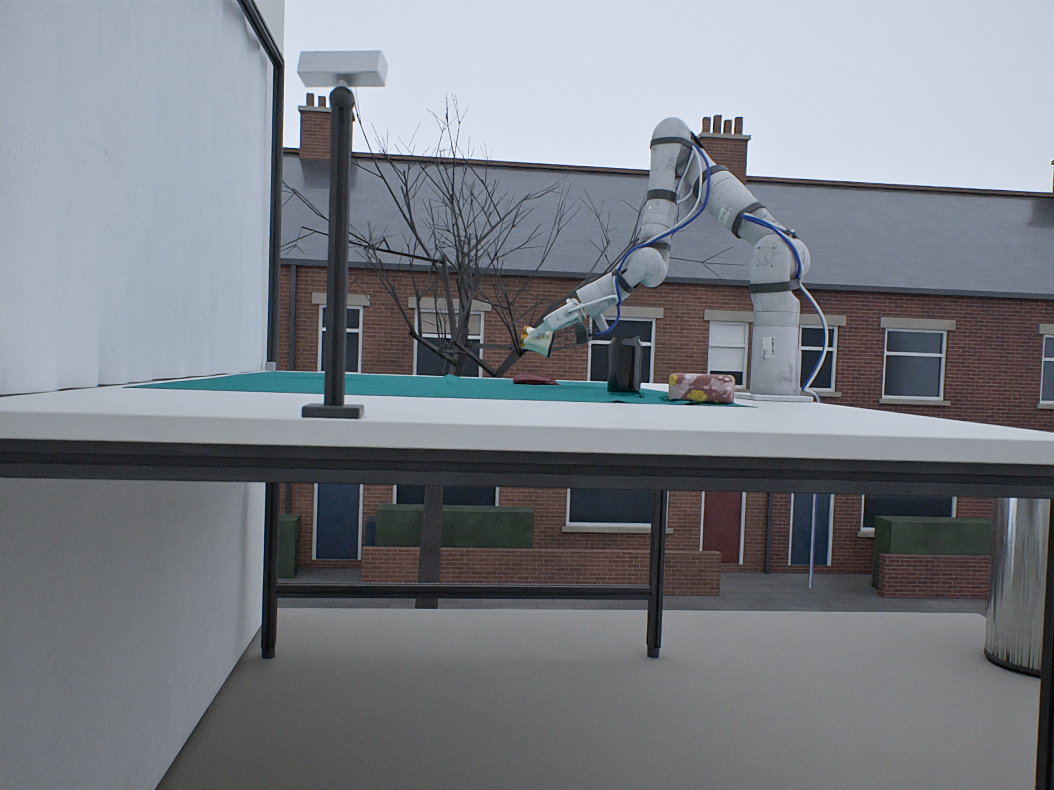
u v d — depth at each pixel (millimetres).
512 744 2189
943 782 2082
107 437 875
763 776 2072
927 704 2562
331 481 911
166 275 1794
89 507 1472
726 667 2802
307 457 907
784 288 1768
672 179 1985
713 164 1997
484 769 2053
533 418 1018
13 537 1210
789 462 964
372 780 1982
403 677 2612
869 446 963
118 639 1633
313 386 1650
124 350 1490
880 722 2417
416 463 929
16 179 1117
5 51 1094
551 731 2273
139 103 1564
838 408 1562
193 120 1951
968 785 2073
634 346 1682
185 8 1825
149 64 1595
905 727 2391
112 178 1457
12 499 1203
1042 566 2807
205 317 2012
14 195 1114
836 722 2404
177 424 882
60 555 1364
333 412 908
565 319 1926
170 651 1965
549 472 945
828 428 1034
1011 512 2874
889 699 2588
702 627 3215
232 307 2283
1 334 1101
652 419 1078
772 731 2328
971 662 2949
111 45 1445
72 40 1288
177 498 1976
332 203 919
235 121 2272
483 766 2067
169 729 1981
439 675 2638
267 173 2874
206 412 928
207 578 2268
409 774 2016
